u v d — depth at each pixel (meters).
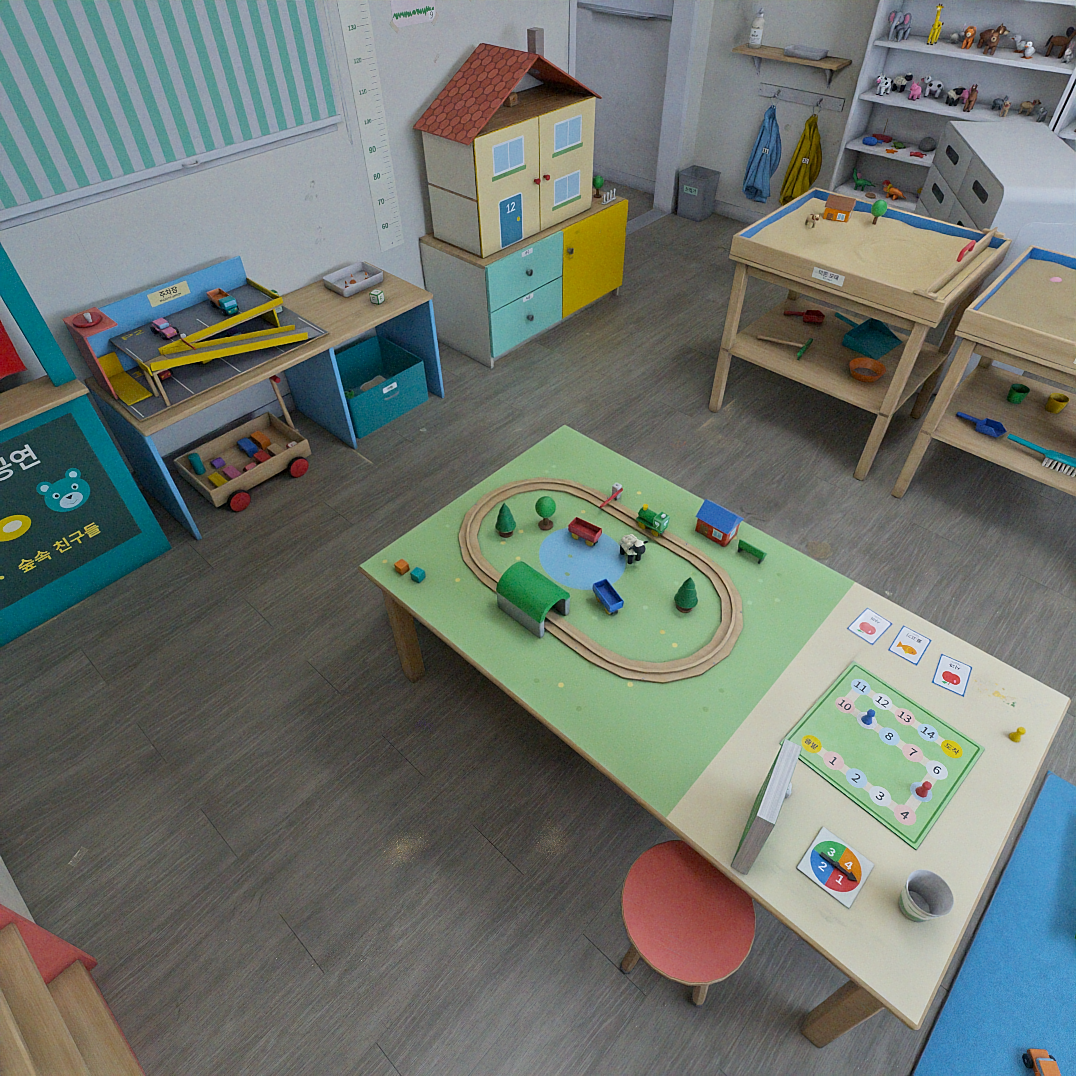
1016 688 1.518
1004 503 2.632
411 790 1.898
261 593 2.385
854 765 1.399
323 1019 1.541
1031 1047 1.480
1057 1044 1.483
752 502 2.657
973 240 2.319
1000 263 2.504
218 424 2.890
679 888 1.454
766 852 1.289
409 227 3.114
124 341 2.323
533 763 1.946
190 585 2.415
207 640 2.253
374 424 2.980
